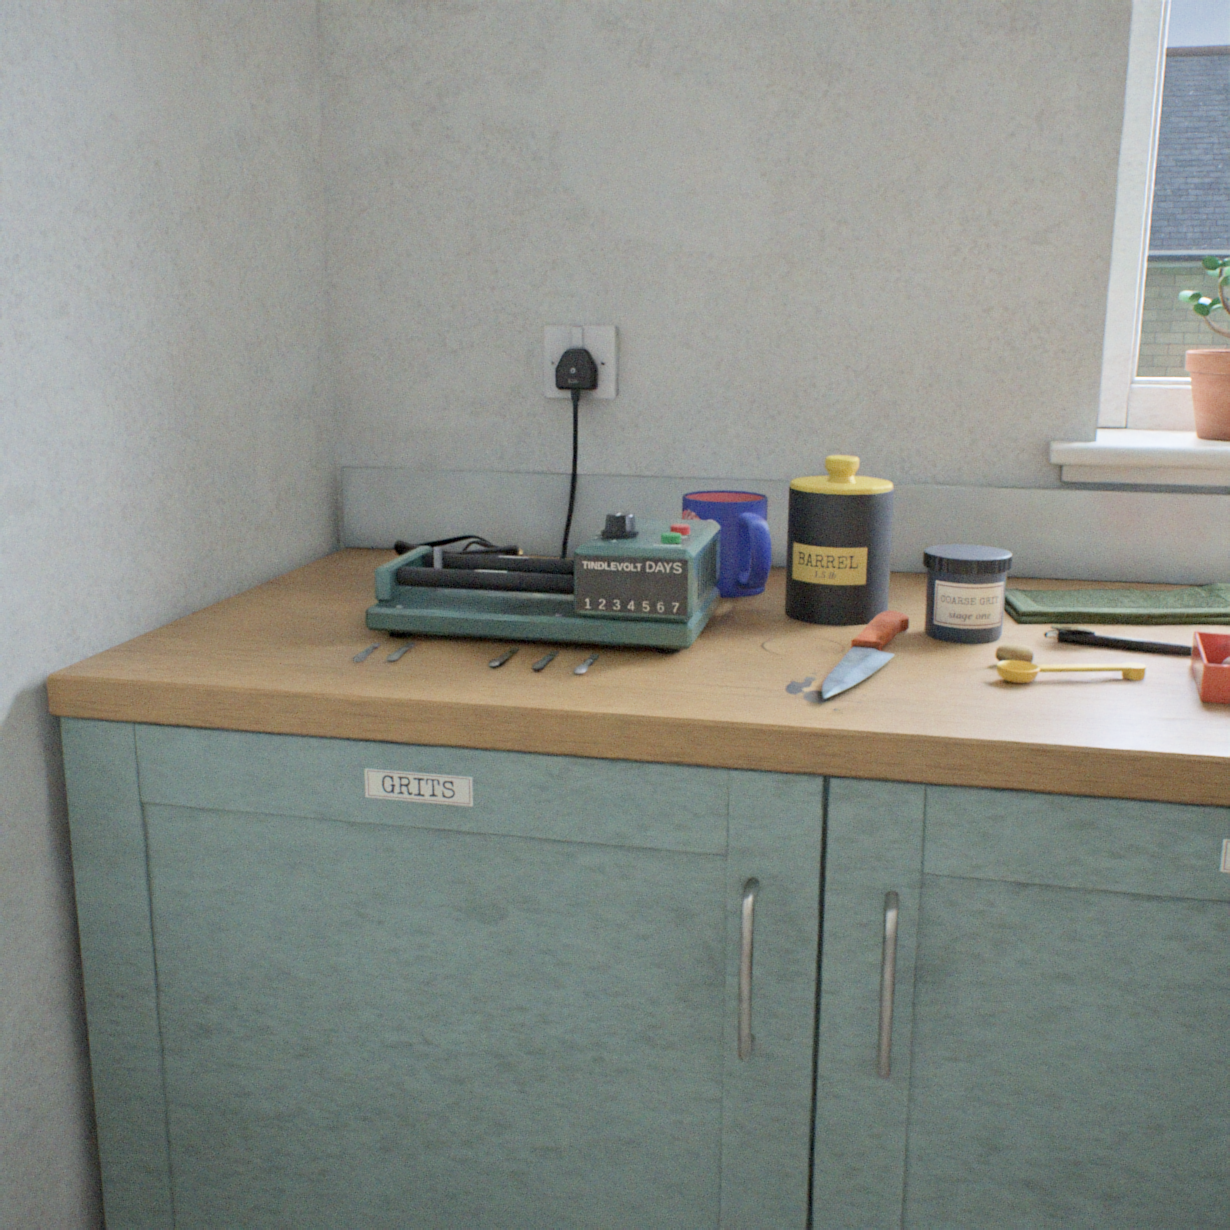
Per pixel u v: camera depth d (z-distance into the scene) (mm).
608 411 1621
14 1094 1152
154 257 1291
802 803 1018
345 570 1558
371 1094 1165
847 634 1269
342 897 1129
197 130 1354
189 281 1353
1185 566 1485
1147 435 1576
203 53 1357
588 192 1570
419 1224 1183
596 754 1034
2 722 1110
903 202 1497
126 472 1264
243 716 1095
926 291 1512
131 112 1242
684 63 1516
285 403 1569
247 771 1118
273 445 1545
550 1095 1126
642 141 1544
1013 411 1520
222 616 1333
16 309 1101
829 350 1549
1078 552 1507
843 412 1561
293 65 1546
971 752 970
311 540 1655
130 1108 1220
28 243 1111
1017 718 1017
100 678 1119
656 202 1555
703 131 1527
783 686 1098
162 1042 1201
